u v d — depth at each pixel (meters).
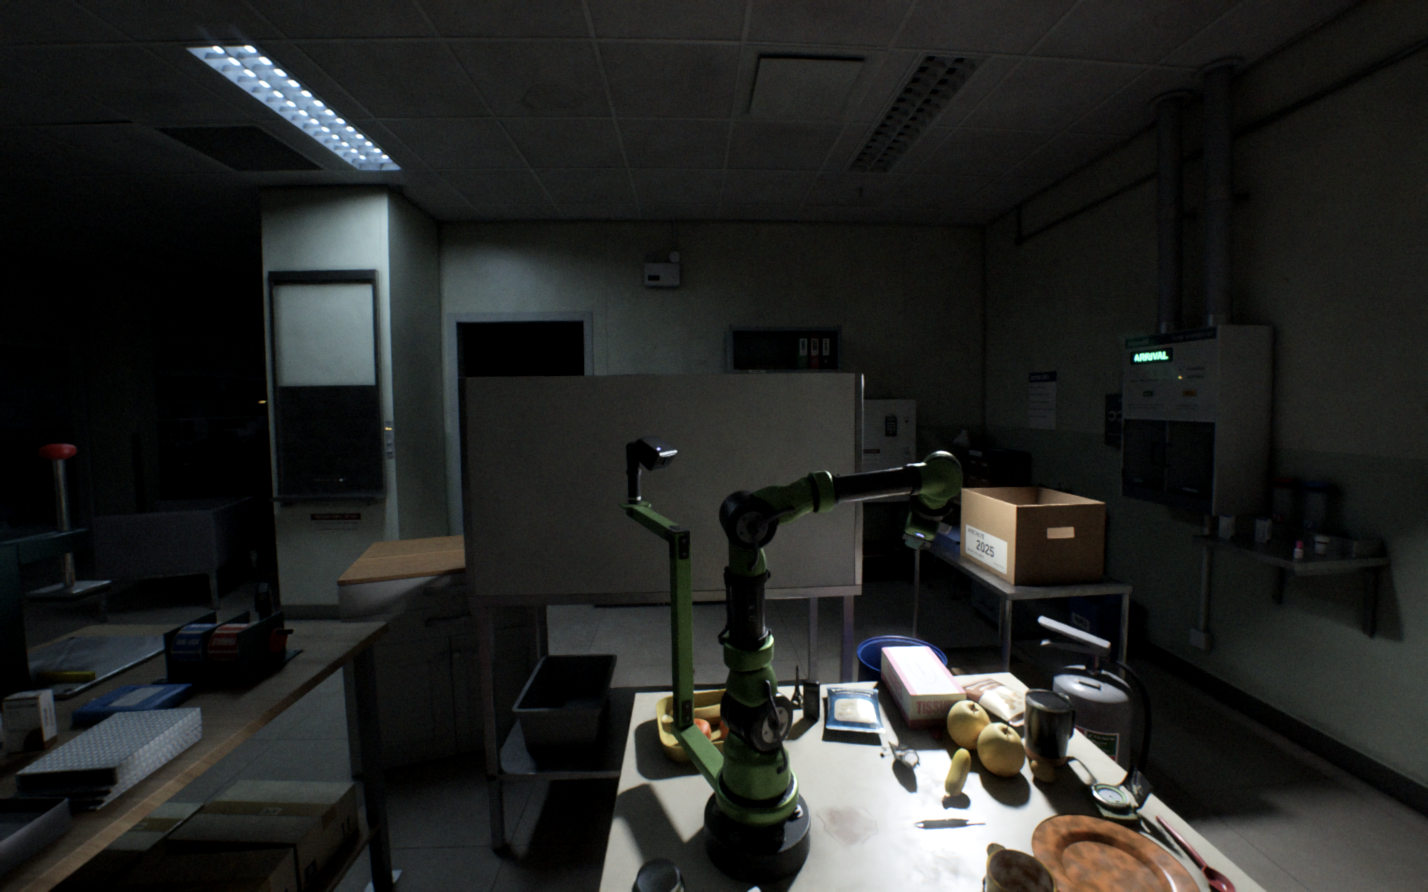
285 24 1.908
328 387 3.416
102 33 1.893
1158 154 2.497
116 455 5.239
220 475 5.951
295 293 3.394
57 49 1.962
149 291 5.393
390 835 1.710
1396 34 1.707
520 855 1.641
